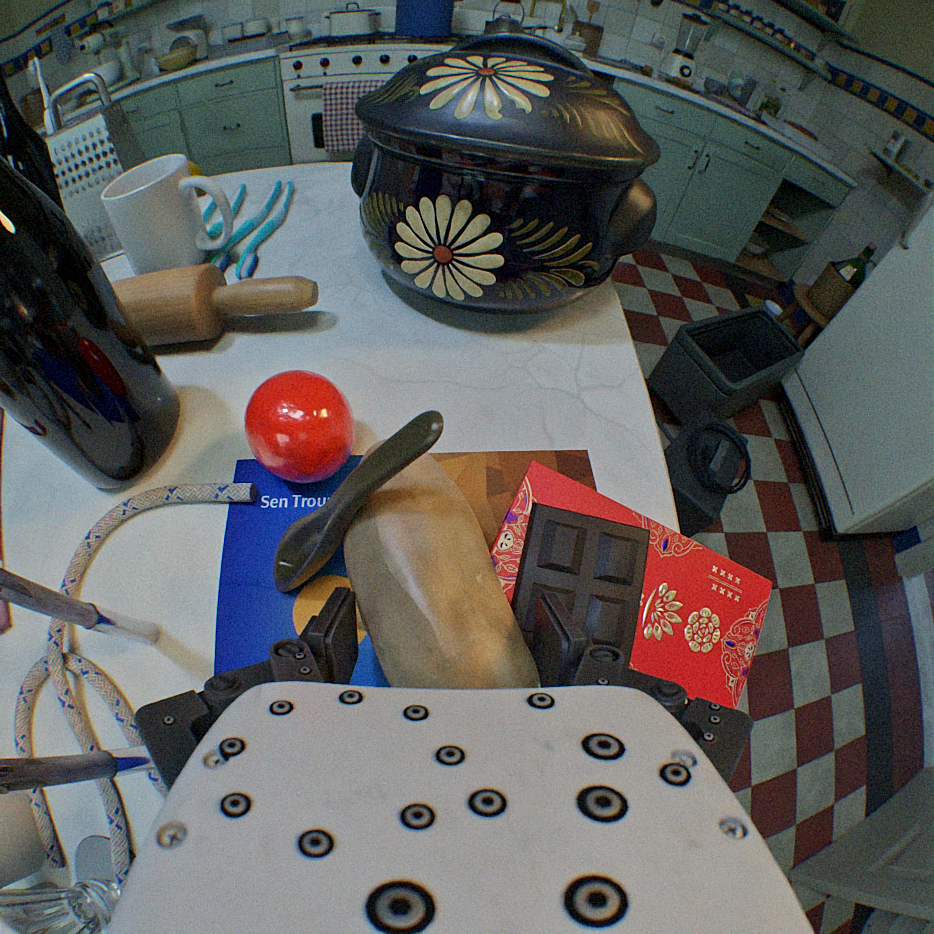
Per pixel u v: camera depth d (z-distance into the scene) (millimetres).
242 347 256
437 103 160
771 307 1875
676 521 233
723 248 1777
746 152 1285
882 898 304
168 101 985
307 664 97
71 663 135
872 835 575
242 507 203
